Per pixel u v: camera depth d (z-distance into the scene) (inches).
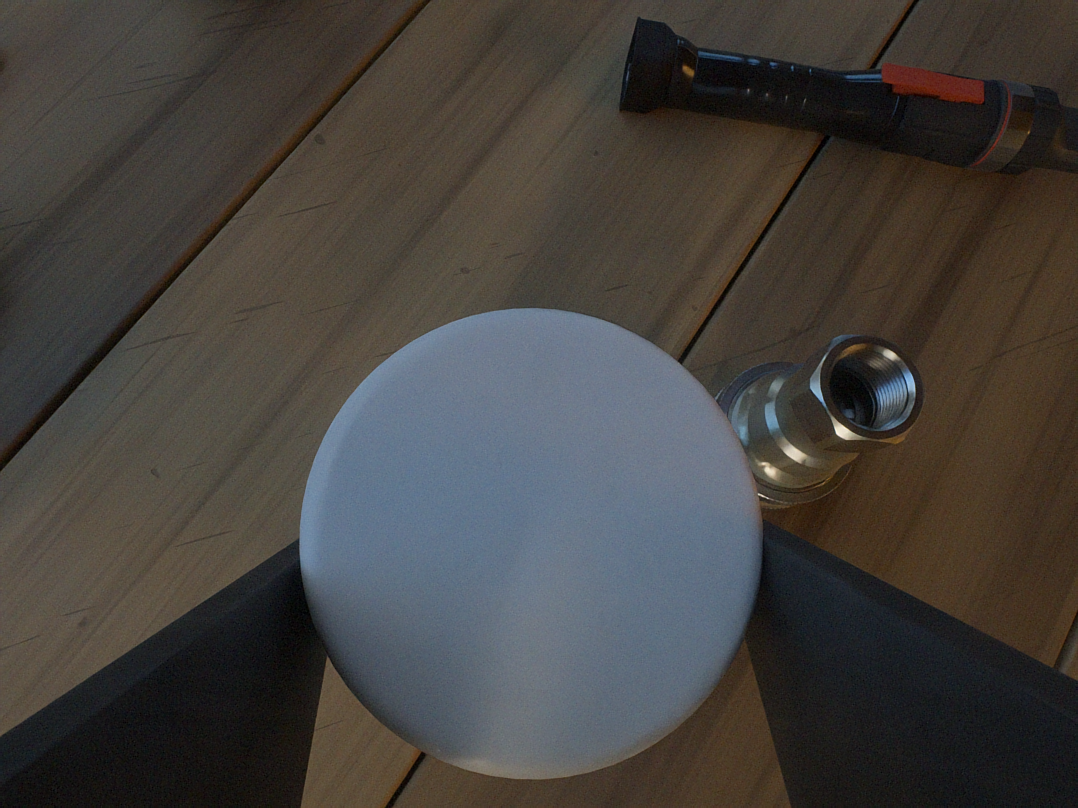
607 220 12.29
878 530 11.38
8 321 11.01
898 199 12.91
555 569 3.57
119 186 11.70
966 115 11.85
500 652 3.45
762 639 3.83
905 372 8.41
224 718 2.69
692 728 10.42
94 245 11.42
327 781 9.83
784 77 11.91
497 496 3.64
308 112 12.32
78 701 1.98
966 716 2.06
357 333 11.42
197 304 11.31
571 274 11.99
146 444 10.72
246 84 12.35
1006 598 11.29
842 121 12.21
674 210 12.45
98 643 10.01
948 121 11.90
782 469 9.91
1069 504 11.77
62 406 10.77
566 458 3.71
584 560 3.60
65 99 11.99
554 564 3.58
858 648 2.72
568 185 12.39
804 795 3.32
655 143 12.75
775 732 3.69
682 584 3.61
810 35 13.62
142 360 11.02
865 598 2.65
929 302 12.46
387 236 11.87
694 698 3.49
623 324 11.85
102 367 10.94
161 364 11.03
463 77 12.74
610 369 3.85
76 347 11.00
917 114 11.86
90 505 10.44
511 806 9.96
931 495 11.60
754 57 11.98
